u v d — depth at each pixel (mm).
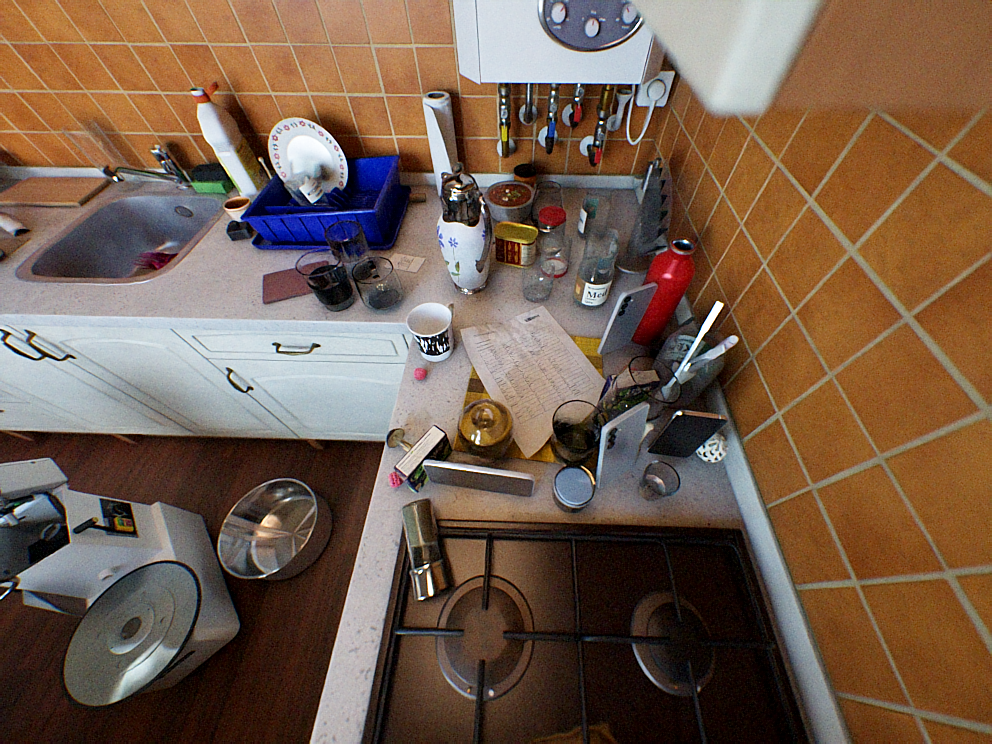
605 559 502
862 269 381
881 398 358
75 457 1479
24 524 914
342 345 874
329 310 793
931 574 312
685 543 502
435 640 450
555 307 798
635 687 424
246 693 1055
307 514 1340
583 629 456
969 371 289
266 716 1027
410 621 461
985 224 281
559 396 658
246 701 1045
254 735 1004
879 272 363
